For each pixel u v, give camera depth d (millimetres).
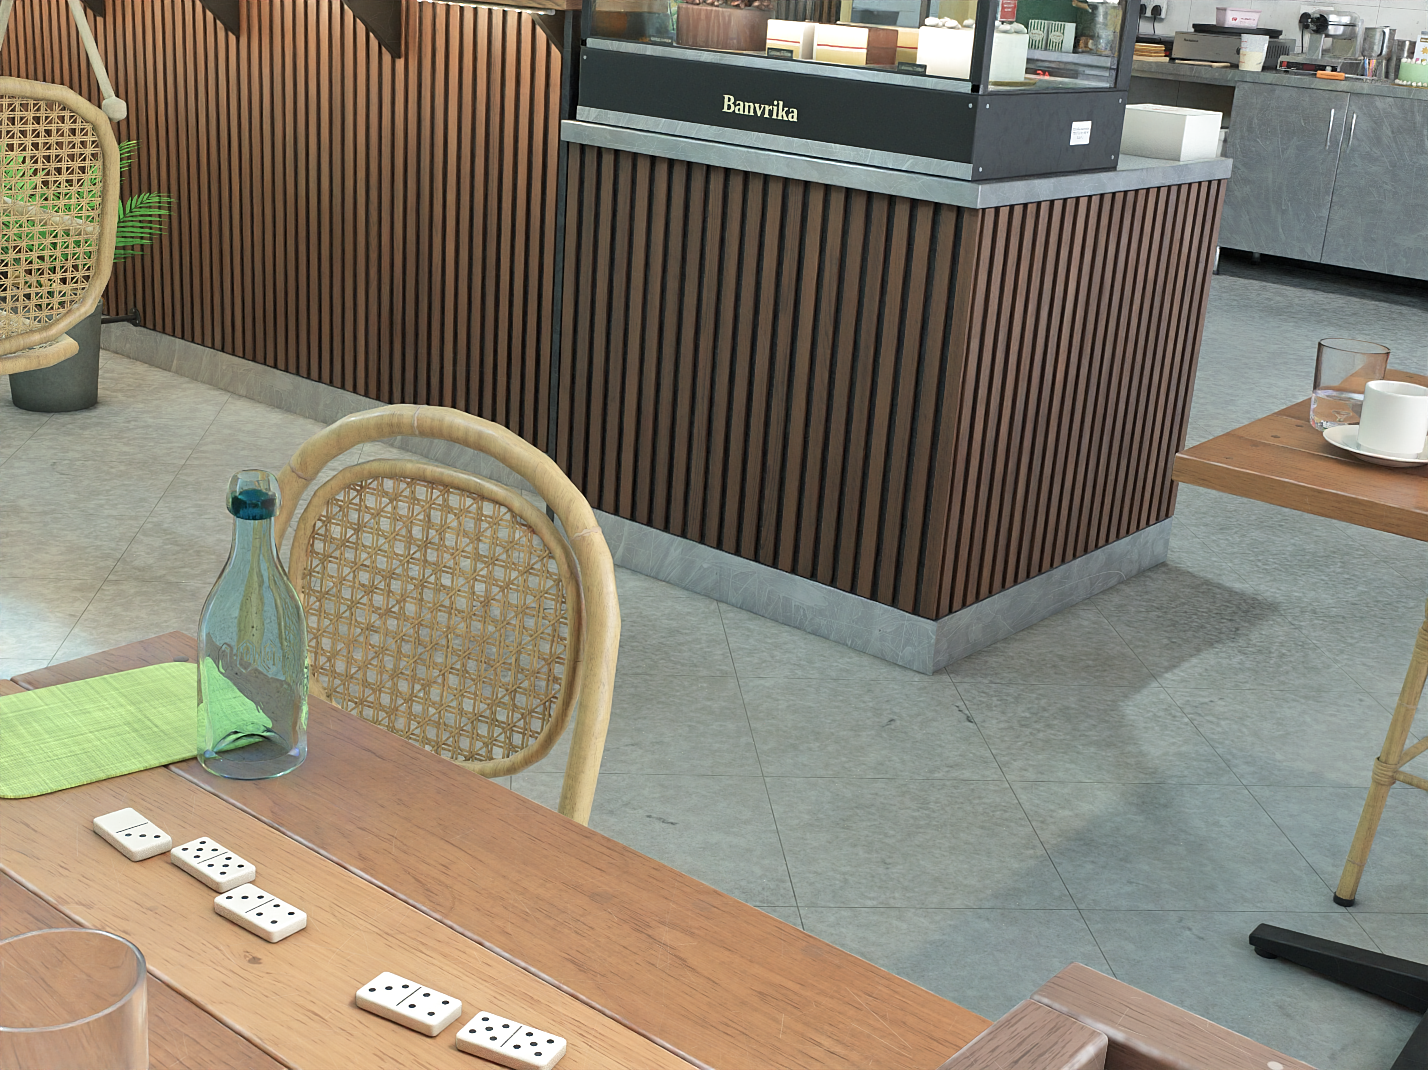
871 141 3070
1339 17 7608
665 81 3337
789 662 3256
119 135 4925
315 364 4559
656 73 3347
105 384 4817
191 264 4833
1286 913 2495
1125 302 3476
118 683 1172
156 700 1151
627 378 3568
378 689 1519
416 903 938
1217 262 7940
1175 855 2639
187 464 4170
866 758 2887
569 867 985
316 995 851
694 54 3279
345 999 850
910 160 3026
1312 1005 2273
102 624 3207
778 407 3334
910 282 3097
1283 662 3426
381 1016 838
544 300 3976
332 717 1150
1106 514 3661
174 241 4846
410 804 1043
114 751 1077
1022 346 3201
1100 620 3580
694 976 889
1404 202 7292
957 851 2604
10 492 3885
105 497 3896
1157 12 8442
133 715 1127
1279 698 3251
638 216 3459
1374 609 3758
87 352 4516
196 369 4912
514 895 952
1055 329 3277
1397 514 1805
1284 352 6356
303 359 4587
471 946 902
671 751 2862
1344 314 7195
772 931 935
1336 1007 2273
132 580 3427
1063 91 3131
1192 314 3739
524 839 1012
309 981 862
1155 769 2922
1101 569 3720
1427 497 1839
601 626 1385
